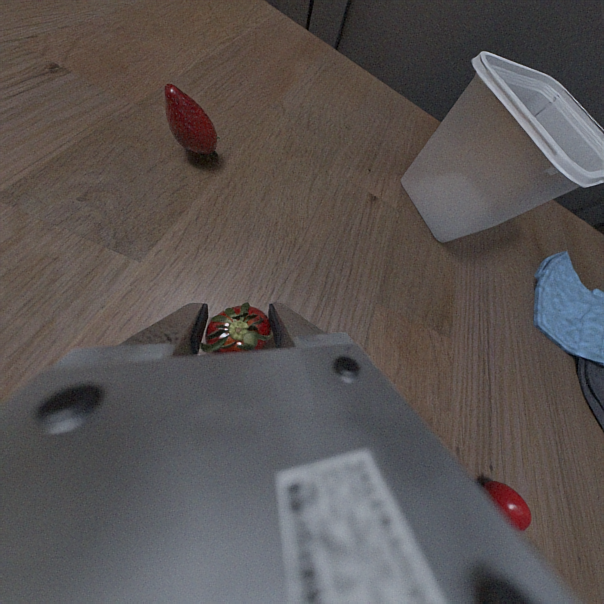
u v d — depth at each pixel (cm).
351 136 24.1
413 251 20.7
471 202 18.1
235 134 18.5
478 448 15.5
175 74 18.6
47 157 12.9
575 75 31.2
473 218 18.5
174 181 15.0
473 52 32.6
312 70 26.4
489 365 18.7
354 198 20.6
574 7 26.8
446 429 15.2
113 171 13.9
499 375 18.7
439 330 18.2
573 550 15.1
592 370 22.3
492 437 16.2
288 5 34.1
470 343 18.9
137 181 14.2
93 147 14.0
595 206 43.4
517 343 20.9
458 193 18.8
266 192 17.4
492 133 15.4
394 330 16.7
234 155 17.6
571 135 20.8
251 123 19.6
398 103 30.9
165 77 18.1
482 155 16.3
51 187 12.4
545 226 32.6
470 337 19.1
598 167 20.0
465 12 29.8
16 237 11.0
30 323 10.0
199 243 14.1
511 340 20.8
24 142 12.7
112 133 14.8
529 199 15.7
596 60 29.5
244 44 23.6
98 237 12.2
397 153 26.0
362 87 29.1
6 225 11.1
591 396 21.2
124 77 16.8
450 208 19.8
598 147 19.8
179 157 15.8
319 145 21.7
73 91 14.9
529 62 31.6
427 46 33.6
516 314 22.5
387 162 24.6
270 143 19.5
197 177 15.7
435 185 20.4
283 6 34.4
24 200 11.7
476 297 21.3
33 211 11.7
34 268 10.8
